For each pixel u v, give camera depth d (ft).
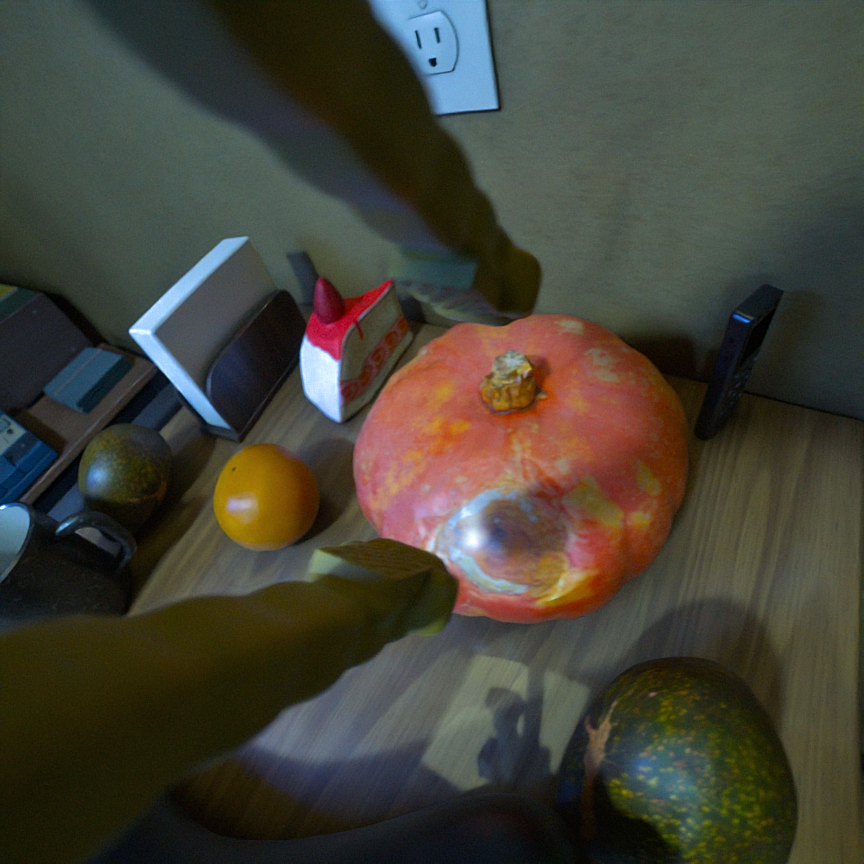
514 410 0.658
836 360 0.778
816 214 0.626
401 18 0.695
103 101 1.280
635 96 0.634
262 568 0.978
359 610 0.244
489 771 0.641
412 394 0.729
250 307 1.228
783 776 0.391
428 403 0.703
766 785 0.381
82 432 2.852
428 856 0.355
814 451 0.814
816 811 0.520
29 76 1.376
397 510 0.665
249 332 1.204
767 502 0.781
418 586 0.324
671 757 0.407
